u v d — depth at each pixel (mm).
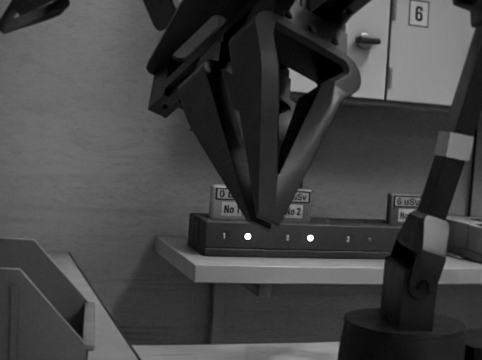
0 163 1376
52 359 642
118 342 883
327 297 1560
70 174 1411
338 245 1338
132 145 1435
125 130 1430
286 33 358
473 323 1654
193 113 377
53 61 1385
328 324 1565
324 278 1260
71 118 1402
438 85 1349
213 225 1278
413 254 942
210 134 367
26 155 1387
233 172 354
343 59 371
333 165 1539
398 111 1565
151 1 835
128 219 1445
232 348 1073
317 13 383
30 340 638
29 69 1376
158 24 841
